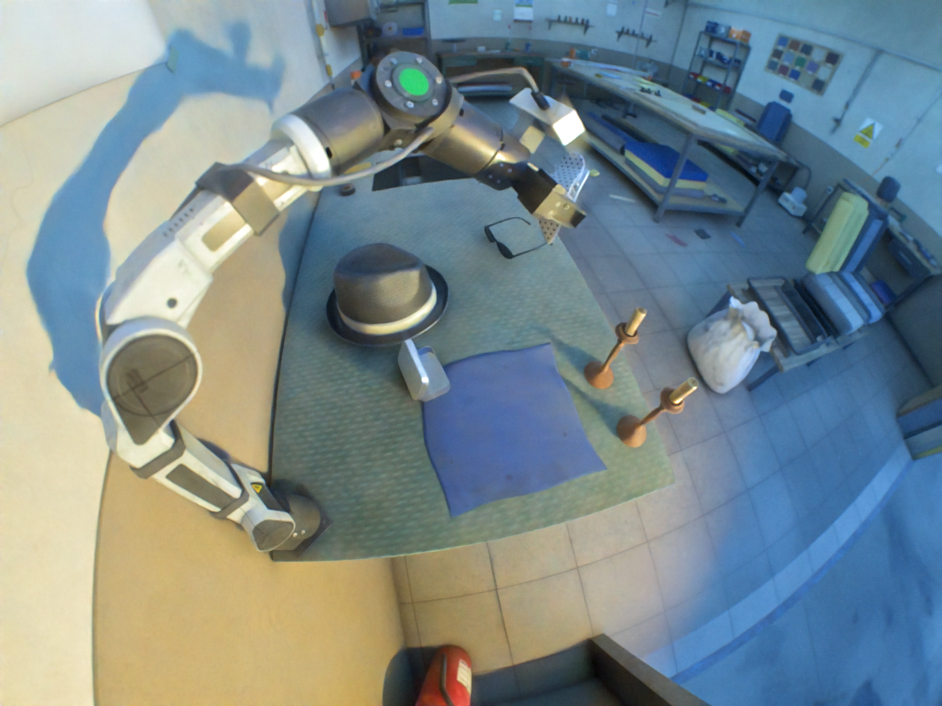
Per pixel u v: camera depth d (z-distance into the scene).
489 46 3.503
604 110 4.032
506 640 0.882
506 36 3.362
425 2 2.603
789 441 1.174
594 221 2.096
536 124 0.221
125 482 0.186
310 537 0.407
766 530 0.967
